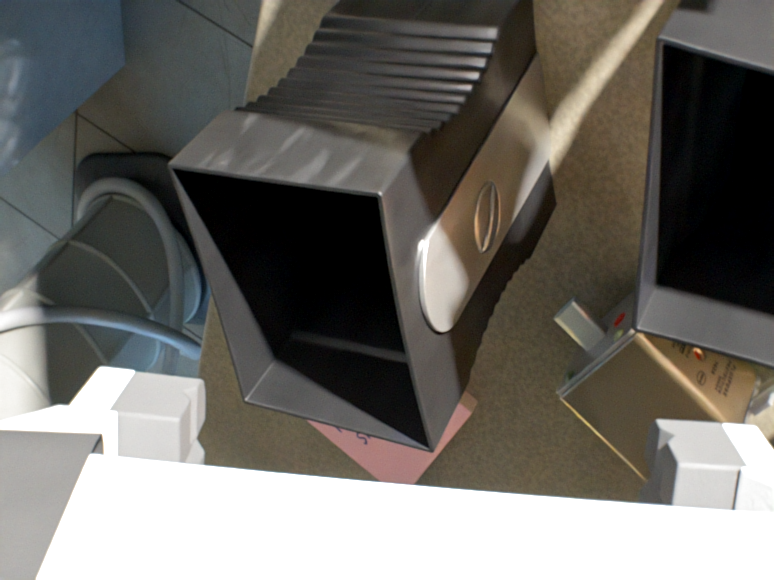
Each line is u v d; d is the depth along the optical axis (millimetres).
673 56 213
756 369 371
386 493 100
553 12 332
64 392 1695
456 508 97
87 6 1656
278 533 91
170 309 1870
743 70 258
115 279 1807
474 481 479
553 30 336
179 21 1696
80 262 1802
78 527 88
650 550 93
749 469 135
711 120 246
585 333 376
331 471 527
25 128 1620
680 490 137
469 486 482
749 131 287
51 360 1692
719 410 352
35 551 75
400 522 94
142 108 1850
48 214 2161
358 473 517
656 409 362
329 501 97
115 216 1879
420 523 94
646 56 325
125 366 1807
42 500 85
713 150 254
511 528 95
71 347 1719
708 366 359
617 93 337
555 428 435
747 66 197
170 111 1821
